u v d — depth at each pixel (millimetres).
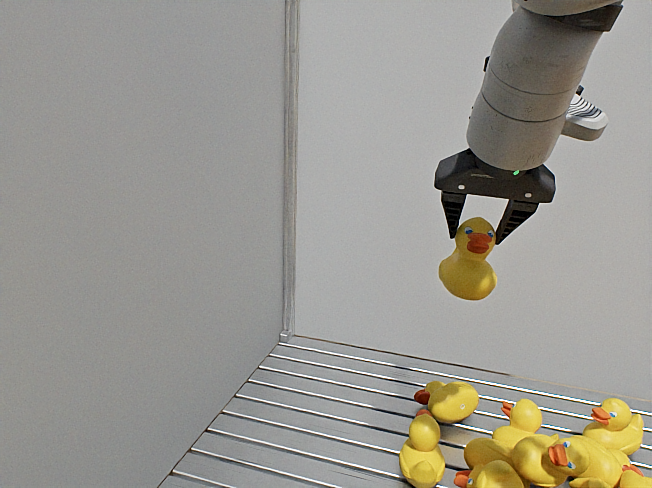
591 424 793
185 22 629
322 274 1054
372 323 1051
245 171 836
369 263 1016
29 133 436
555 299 927
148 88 578
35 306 464
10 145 420
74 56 472
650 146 815
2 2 398
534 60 363
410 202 957
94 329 542
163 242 642
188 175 677
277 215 991
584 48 364
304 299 1083
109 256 550
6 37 405
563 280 913
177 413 725
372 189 972
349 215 1000
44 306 474
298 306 1092
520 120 403
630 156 827
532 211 518
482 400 910
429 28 864
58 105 461
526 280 933
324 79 941
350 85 930
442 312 999
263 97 866
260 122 867
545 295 930
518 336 966
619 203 851
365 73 916
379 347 1061
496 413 876
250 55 803
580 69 371
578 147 846
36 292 464
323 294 1066
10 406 452
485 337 986
